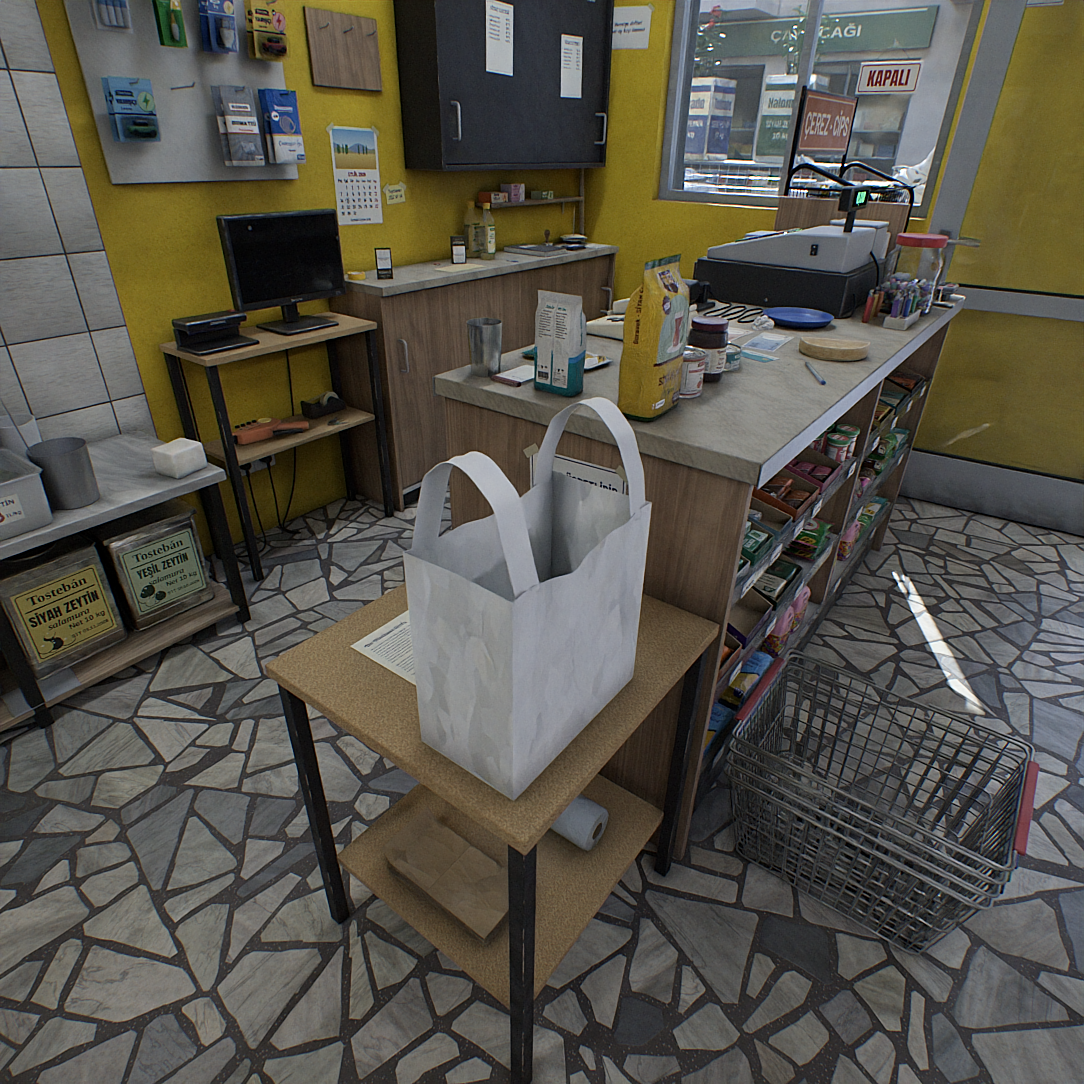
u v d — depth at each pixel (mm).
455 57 2361
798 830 1492
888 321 1684
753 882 1383
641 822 1291
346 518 2670
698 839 1466
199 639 2013
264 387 2385
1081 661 2008
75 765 1603
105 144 1789
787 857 1356
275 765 1616
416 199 2652
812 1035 1147
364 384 2543
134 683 1846
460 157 2516
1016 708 1831
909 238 1749
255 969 1220
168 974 1209
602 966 1236
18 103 1635
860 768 1643
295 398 2498
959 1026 1164
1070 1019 1177
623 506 869
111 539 1779
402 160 2546
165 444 1811
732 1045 1132
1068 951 1277
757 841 1387
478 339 1235
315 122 2235
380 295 2307
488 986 1037
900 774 1631
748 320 1736
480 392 1224
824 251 1748
